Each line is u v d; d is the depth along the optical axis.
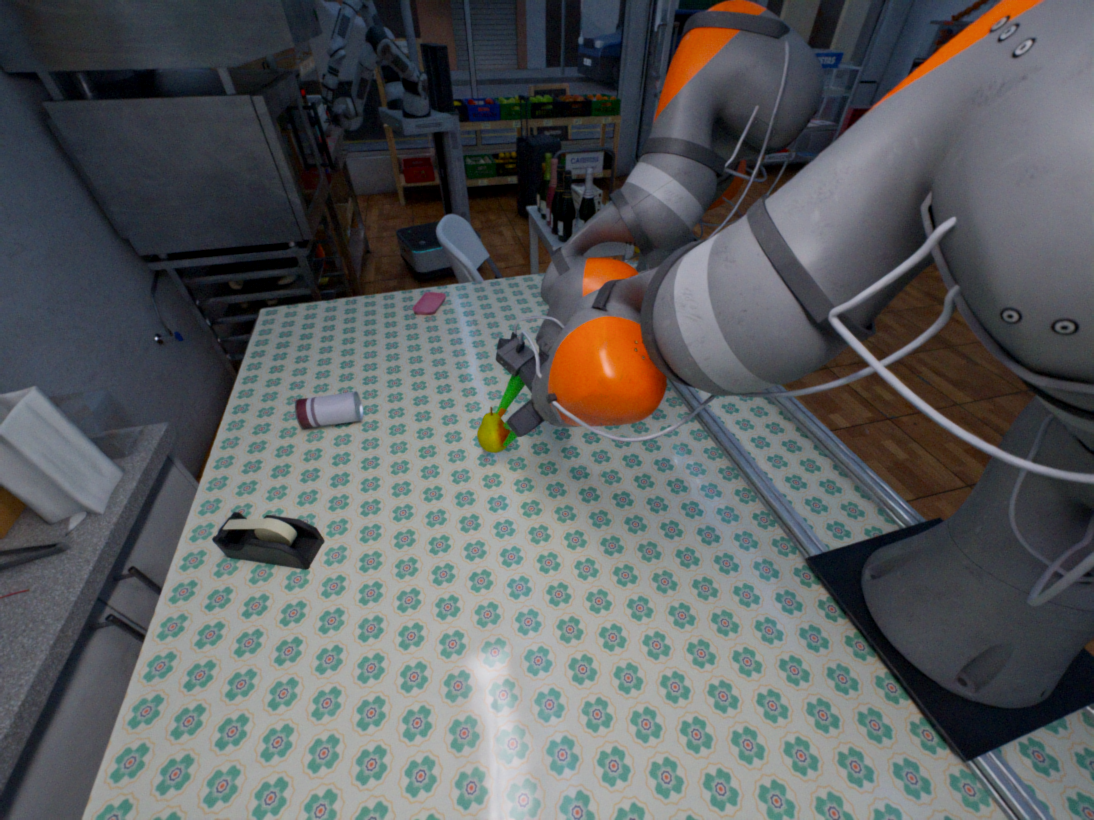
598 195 2.491
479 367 1.176
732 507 0.852
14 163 1.357
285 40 1.463
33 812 0.631
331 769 0.559
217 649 0.662
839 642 0.673
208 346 2.267
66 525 0.806
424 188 5.006
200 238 1.771
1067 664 0.547
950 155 0.227
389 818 0.525
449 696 0.618
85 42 1.357
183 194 1.664
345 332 1.298
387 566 0.760
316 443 0.971
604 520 0.830
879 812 0.531
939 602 0.582
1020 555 0.505
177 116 1.519
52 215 1.462
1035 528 0.497
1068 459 0.444
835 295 0.295
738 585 0.738
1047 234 0.179
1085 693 0.591
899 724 0.596
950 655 0.579
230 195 1.703
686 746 0.578
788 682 0.633
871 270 0.292
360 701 0.613
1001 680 0.559
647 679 0.635
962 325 2.951
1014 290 0.194
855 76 5.450
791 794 0.543
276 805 0.533
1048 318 0.188
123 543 0.822
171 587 0.731
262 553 0.735
